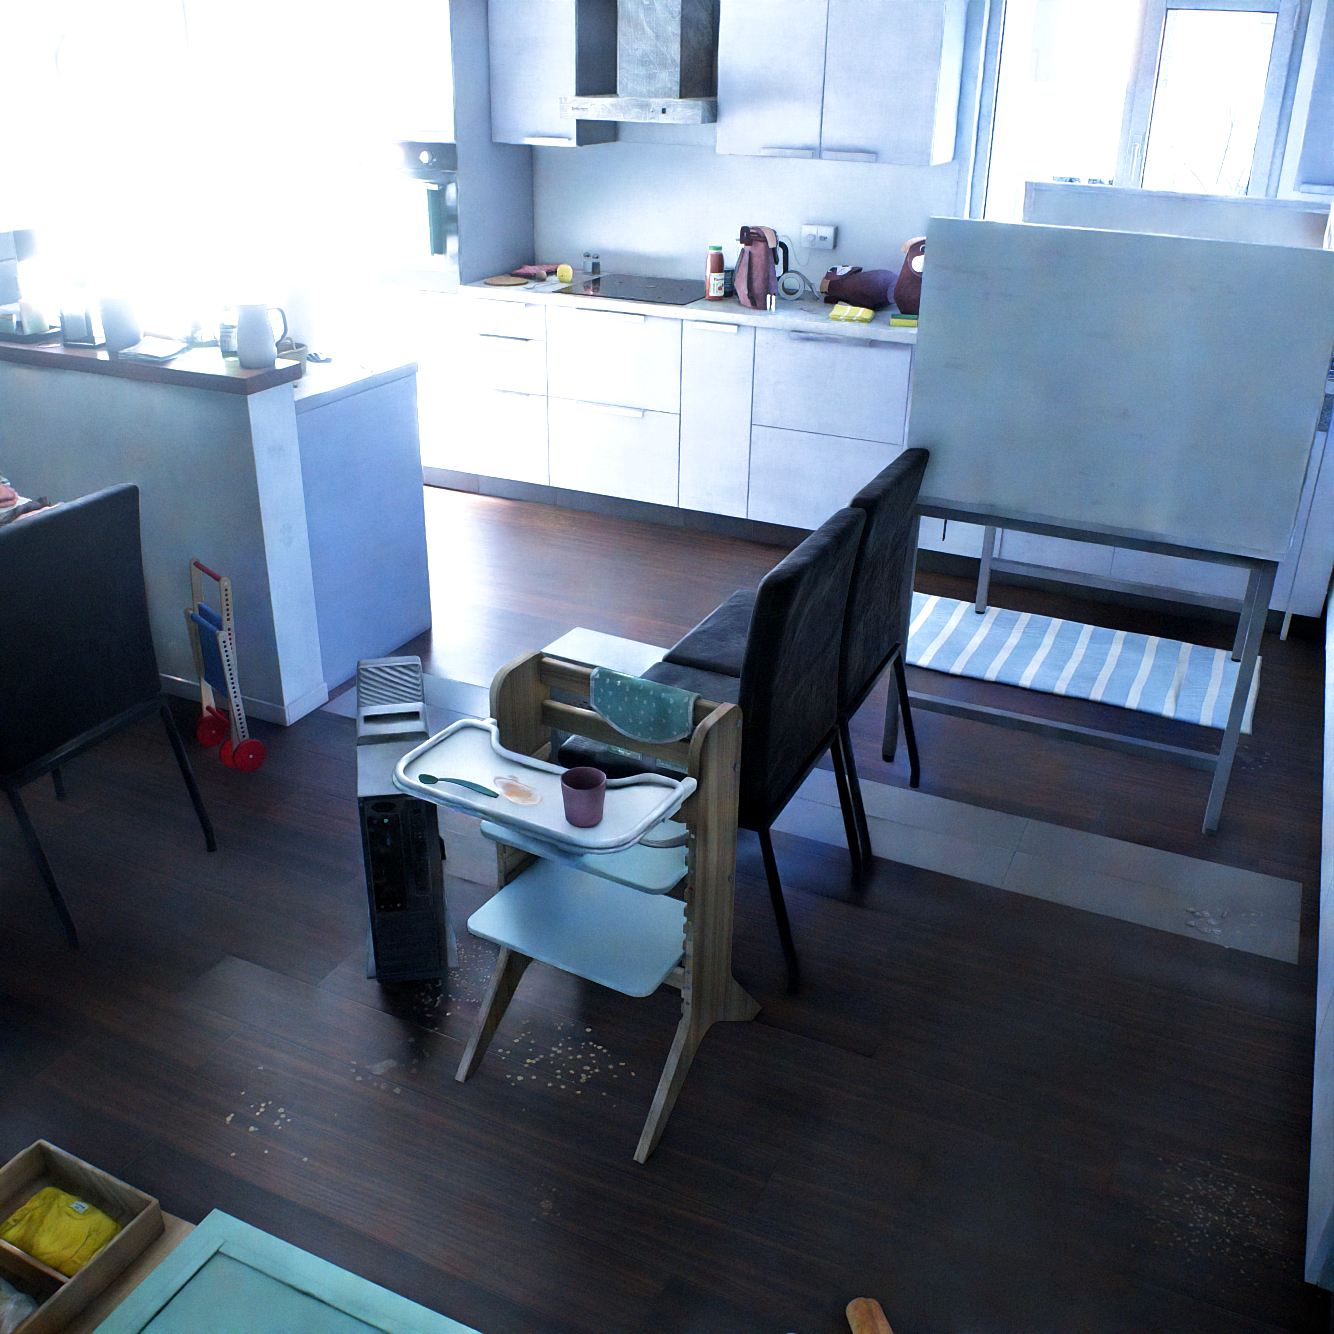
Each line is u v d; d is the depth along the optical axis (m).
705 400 5.041
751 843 3.278
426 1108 2.442
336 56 5.141
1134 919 3.009
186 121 5.518
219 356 3.562
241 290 5.808
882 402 4.739
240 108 5.433
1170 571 4.525
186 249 5.675
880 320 4.768
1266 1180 2.301
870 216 5.097
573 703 3.445
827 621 2.735
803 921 2.989
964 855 3.243
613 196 5.526
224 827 3.299
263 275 5.722
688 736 2.318
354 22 5.048
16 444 3.844
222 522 3.594
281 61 5.258
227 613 3.376
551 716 2.430
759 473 5.063
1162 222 3.897
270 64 5.286
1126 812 3.434
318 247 5.538
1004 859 3.229
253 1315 1.295
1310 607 4.365
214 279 5.851
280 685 3.747
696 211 5.395
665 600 4.687
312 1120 2.406
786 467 5.004
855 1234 2.193
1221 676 4.177
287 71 5.265
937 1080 2.530
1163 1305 2.064
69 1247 1.579
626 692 2.308
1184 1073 2.550
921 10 4.406
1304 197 4.422
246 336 3.394
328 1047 2.585
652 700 2.286
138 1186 2.252
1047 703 4.002
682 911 2.416
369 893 2.643
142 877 3.094
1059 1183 2.297
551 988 2.763
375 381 3.893
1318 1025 2.479
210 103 5.488
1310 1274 1.964
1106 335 2.952
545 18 4.989
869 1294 2.084
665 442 5.187
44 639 2.716
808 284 5.096
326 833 3.284
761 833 2.624
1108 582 4.354
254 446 3.440
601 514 5.522
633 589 4.776
